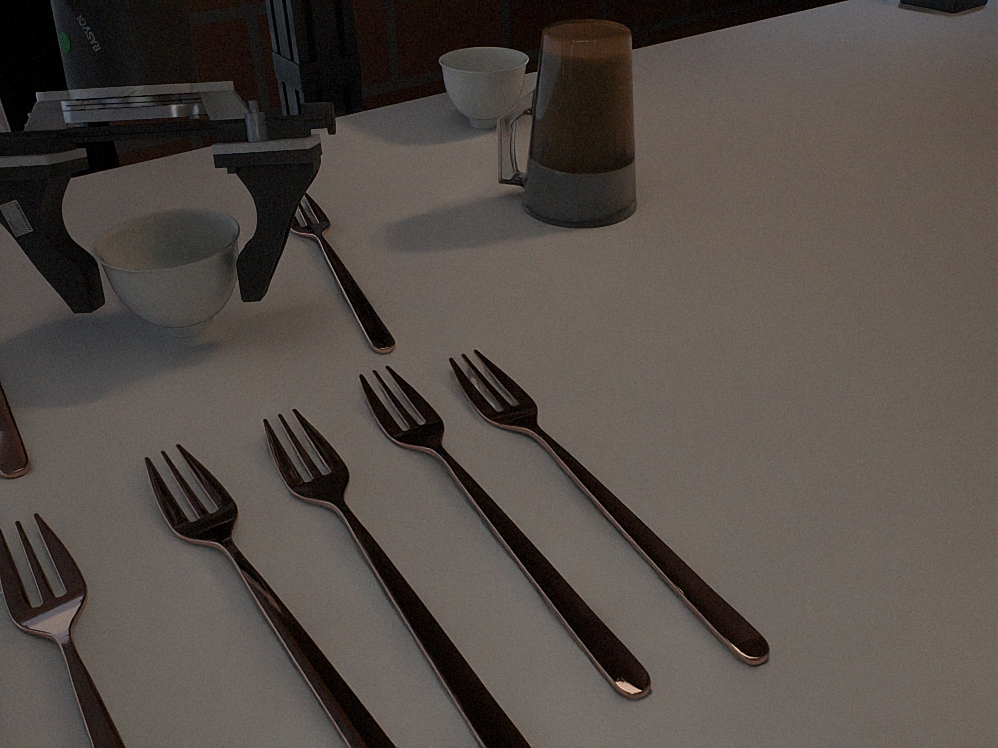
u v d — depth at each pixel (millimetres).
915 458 366
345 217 569
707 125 699
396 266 513
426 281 498
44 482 363
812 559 321
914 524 335
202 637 297
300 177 407
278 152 394
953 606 303
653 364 426
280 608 300
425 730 268
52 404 408
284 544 332
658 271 503
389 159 651
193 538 331
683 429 385
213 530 334
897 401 399
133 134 405
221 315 471
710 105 738
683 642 292
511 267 510
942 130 681
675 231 544
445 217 567
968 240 528
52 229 418
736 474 360
